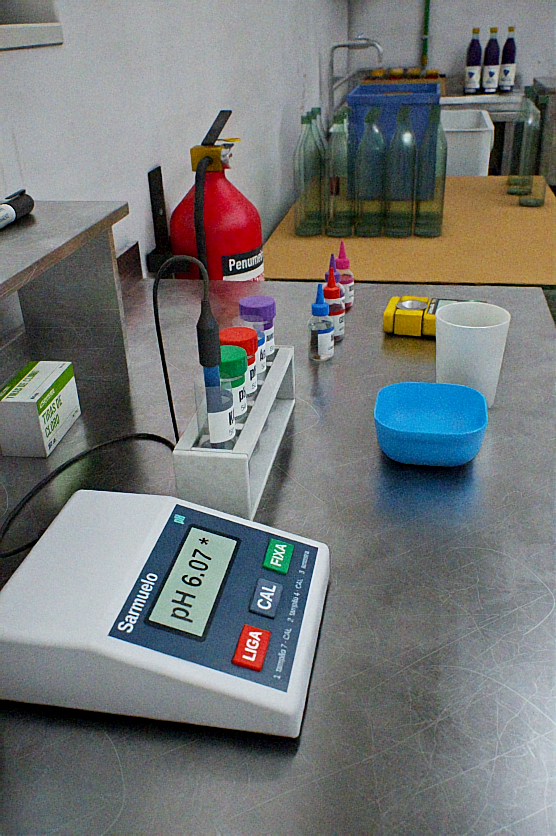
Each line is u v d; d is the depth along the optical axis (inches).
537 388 31.95
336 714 17.57
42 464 27.96
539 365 33.95
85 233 26.90
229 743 16.98
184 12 54.53
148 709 17.06
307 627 18.38
